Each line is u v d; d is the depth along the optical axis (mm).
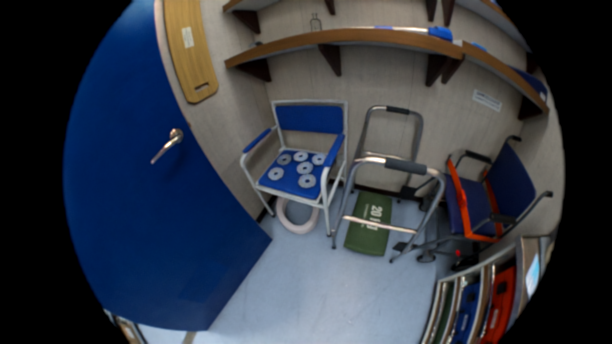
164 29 203
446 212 1027
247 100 869
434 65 415
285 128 1085
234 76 711
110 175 162
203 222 553
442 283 560
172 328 259
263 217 1286
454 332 195
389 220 1019
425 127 745
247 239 850
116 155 178
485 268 272
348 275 865
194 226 511
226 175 854
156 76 230
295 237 1127
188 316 406
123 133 189
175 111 346
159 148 330
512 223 234
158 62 210
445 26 282
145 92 219
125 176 221
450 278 498
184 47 351
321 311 703
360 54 622
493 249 446
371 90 749
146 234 298
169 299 331
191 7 226
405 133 839
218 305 647
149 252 298
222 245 672
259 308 727
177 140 346
